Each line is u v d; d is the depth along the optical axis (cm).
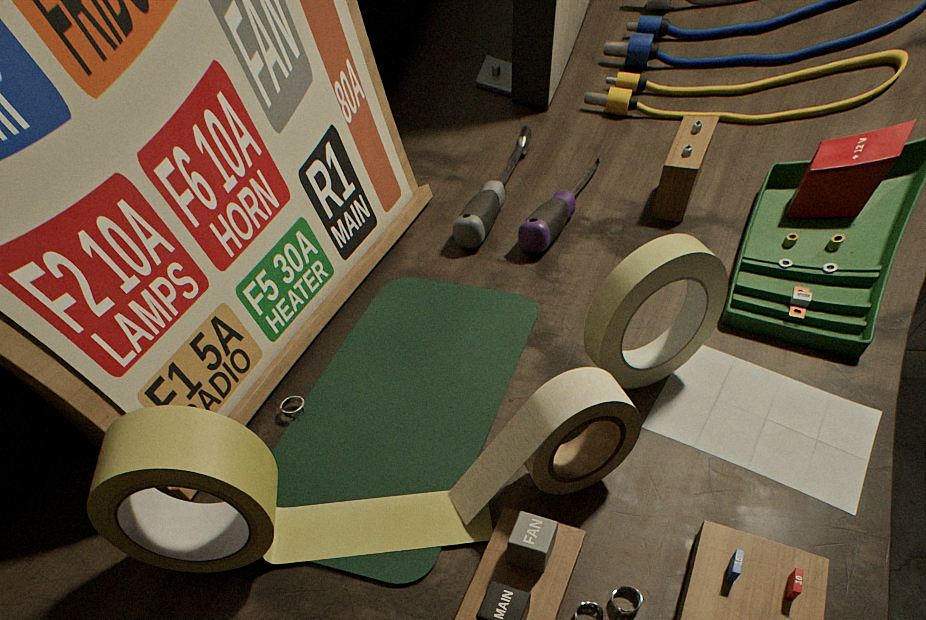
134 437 29.1
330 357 47.6
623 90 65.1
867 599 37.1
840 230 55.3
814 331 49.2
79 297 33.9
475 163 62.9
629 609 36.7
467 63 70.4
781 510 40.3
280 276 45.0
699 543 37.4
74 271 33.9
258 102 43.1
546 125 66.0
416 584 37.6
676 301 51.3
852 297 51.1
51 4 35.5
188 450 29.3
